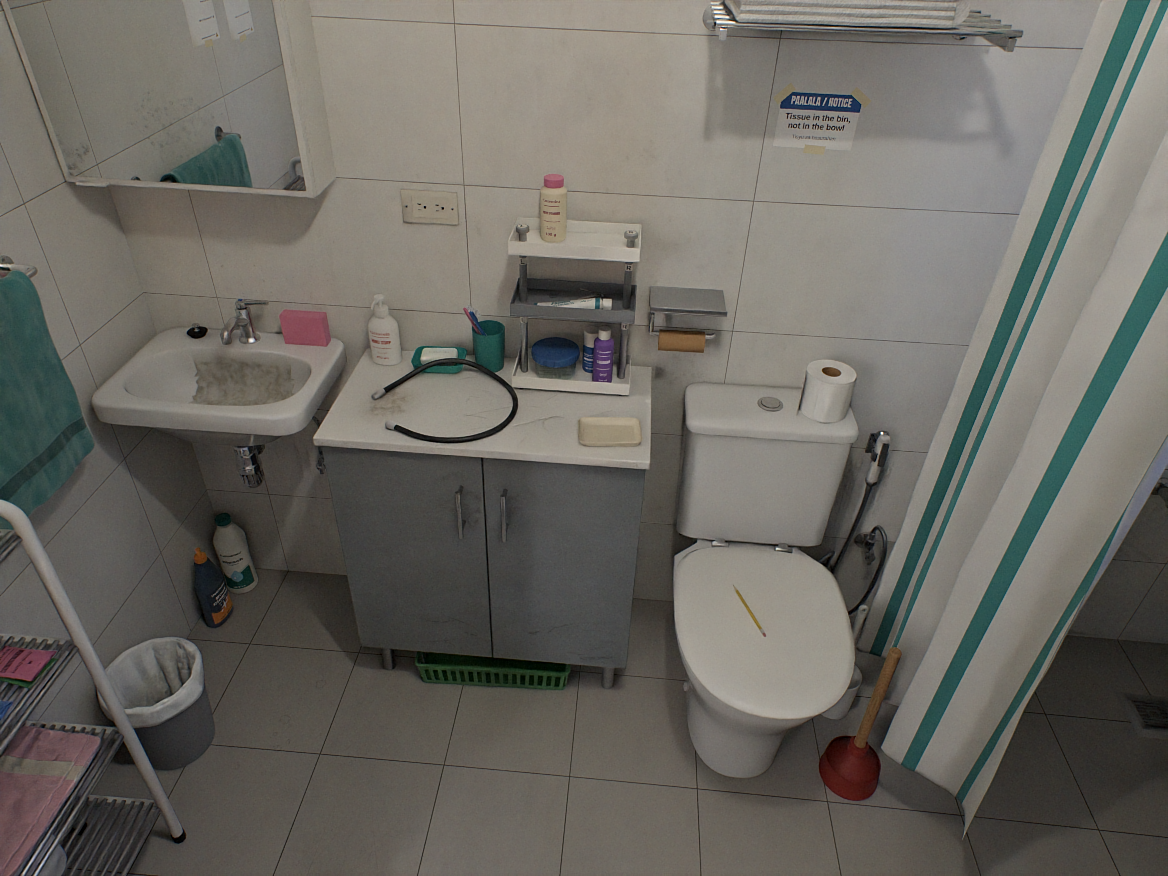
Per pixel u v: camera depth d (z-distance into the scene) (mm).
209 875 1692
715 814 1826
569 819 1807
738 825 1807
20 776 1423
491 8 1472
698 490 1859
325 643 2185
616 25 1471
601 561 1763
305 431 2084
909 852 1772
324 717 2000
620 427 1659
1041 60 1450
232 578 2282
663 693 2084
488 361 1803
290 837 1759
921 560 1753
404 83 1560
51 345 1486
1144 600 2184
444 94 1566
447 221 1708
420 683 2088
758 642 1652
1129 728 2046
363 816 1800
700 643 1650
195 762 1896
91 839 1610
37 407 1461
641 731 1992
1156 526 2035
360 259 1786
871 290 1729
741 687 1565
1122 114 1088
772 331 1805
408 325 1874
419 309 1847
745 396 1829
